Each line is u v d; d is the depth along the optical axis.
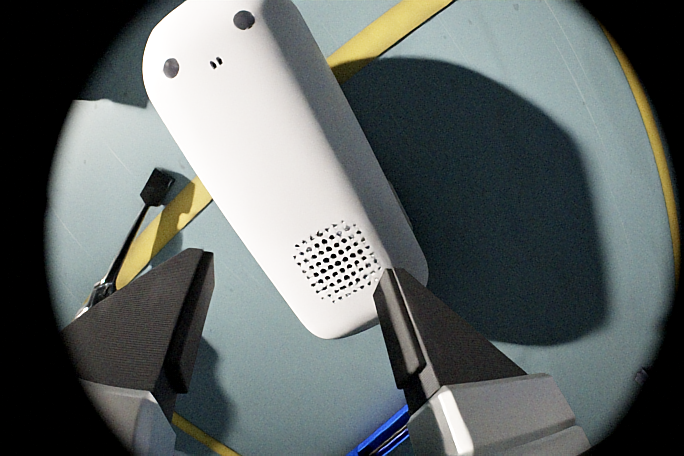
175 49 0.067
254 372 0.154
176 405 0.158
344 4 0.104
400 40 0.110
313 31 0.106
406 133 0.122
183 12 0.068
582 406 0.196
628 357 0.185
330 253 0.088
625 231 0.149
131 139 0.111
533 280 0.152
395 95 0.116
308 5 0.103
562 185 0.136
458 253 0.142
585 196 0.139
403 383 0.053
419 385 0.051
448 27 0.109
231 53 0.069
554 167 0.132
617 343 0.178
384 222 0.090
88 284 0.129
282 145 0.077
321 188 0.082
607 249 0.151
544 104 0.123
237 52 0.069
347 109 0.084
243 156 0.077
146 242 0.125
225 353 0.148
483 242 0.141
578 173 0.135
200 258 0.053
